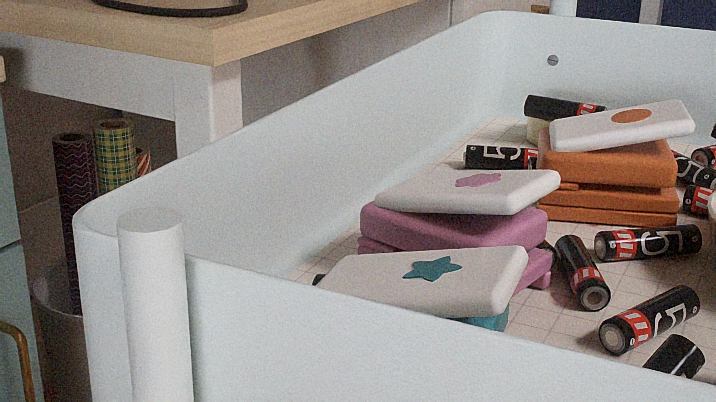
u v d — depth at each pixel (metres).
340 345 0.245
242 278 0.252
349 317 0.240
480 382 0.229
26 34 0.826
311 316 0.246
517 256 0.298
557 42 0.614
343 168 0.461
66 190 1.142
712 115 0.585
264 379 0.262
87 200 1.153
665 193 0.459
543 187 0.362
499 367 0.225
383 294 0.290
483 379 0.228
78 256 0.283
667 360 0.292
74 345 1.139
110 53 0.836
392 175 0.518
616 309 0.383
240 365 0.264
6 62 0.914
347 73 1.296
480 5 1.221
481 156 0.530
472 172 0.394
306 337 0.249
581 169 0.455
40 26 0.813
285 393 0.260
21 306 0.919
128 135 1.087
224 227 0.370
